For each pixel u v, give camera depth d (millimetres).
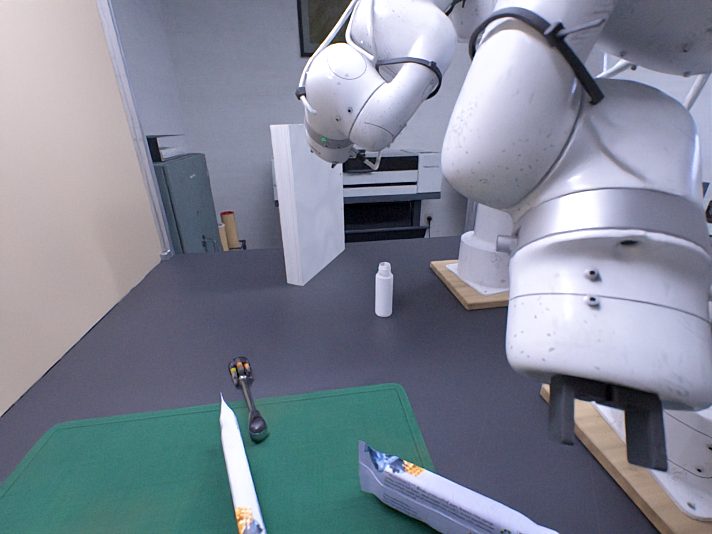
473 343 467
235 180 2517
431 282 644
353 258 764
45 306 435
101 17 601
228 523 260
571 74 135
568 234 137
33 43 446
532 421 346
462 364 428
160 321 535
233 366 402
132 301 597
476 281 588
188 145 2350
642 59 164
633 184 133
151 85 1838
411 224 2513
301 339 484
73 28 528
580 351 125
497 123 147
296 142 553
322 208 675
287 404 369
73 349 472
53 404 379
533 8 133
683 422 256
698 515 245
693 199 132
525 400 372
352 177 2075
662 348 118
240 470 246
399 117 356
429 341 474
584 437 317
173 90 2147
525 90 138
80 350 470
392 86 346
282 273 696
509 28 142
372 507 269
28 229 417
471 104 158
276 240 2749
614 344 121
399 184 2165
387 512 265
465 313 540
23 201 413
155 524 260
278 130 535
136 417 356
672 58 156
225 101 2301
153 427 344
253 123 2380
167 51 2094
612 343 121
